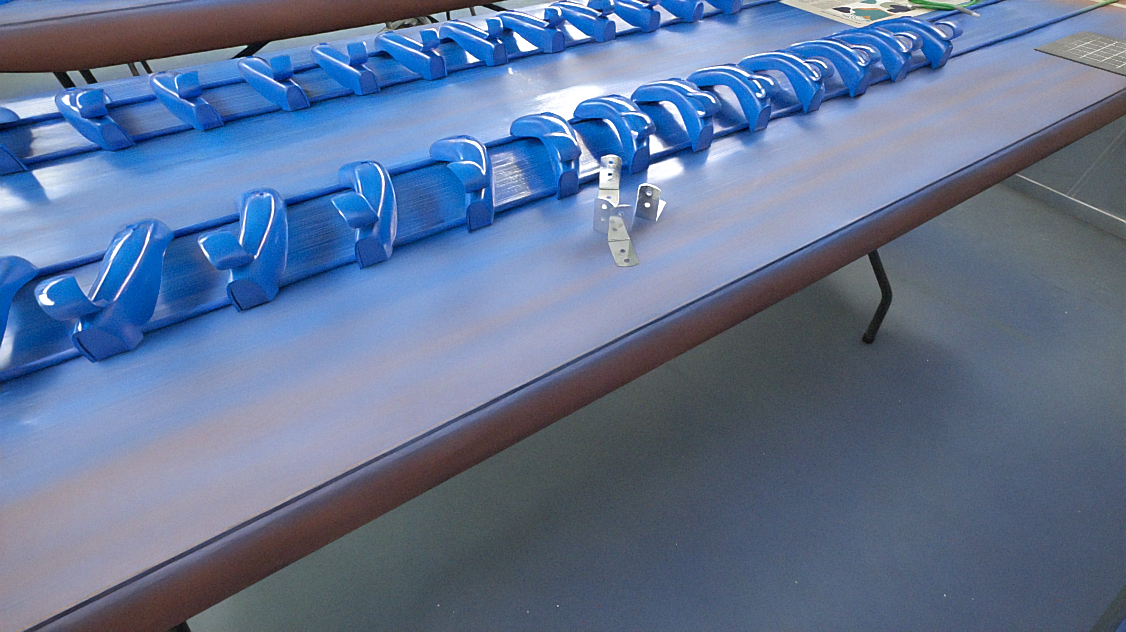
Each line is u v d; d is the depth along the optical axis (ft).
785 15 3.109
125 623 0.932
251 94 2.276
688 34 2.860
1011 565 3.230
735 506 3.486
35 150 1.919
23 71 3.103
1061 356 4.426
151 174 1.806
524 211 1.660
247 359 1.227
